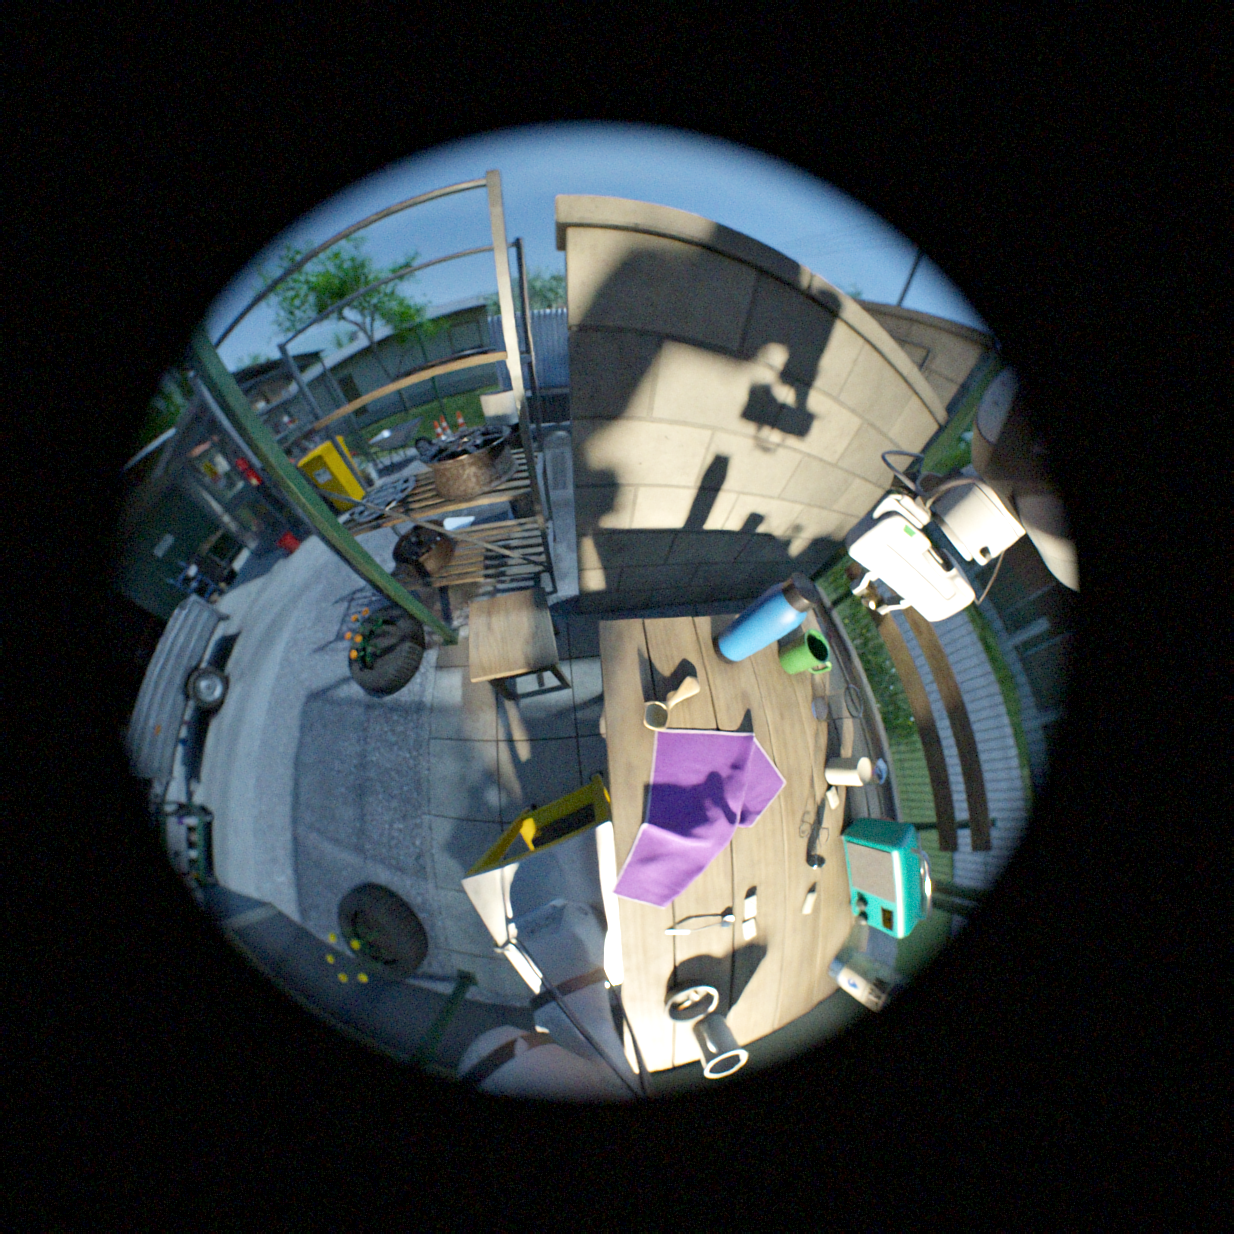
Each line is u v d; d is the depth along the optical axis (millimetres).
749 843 255
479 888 272
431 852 659
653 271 166
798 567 1103
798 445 470
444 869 623
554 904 267
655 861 253
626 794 321
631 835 284
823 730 346
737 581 1182
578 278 181
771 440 475
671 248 123
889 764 452
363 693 1030
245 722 716
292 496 304
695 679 412
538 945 174
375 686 915
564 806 683
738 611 1353
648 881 238
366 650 1046
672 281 179
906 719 795
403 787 811
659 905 210
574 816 623
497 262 171
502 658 732
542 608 829
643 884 236
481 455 692
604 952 168
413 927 375
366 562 602
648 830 284
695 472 593
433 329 3546
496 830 763
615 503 687
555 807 681
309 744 801
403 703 1029
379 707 1003
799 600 238
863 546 152
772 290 146
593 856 328
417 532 1180
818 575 1036
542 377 2302
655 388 386
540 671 860
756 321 215
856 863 150
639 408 428
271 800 515
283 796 569
